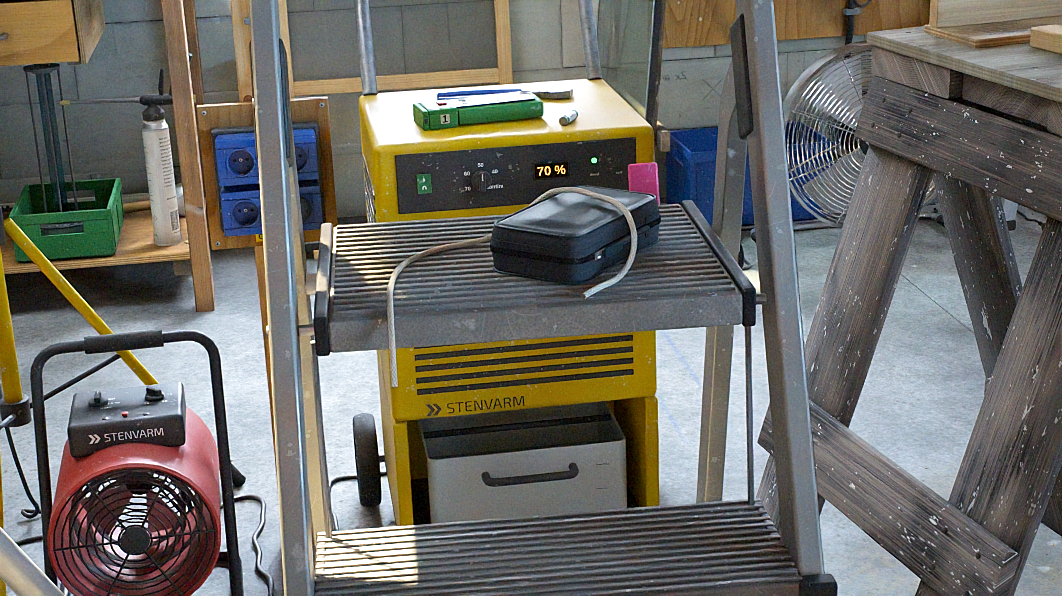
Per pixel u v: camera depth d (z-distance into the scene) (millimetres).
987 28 2388
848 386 2435
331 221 2583
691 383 3396
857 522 2319
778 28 4575
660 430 3175
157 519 2410
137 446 2432
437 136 2403
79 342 2551
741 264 1598
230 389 3461
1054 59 2217
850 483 2350
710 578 1341
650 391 2554
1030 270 2109
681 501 2882
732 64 1478
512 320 1354
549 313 1355
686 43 4546
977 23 2424
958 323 3674
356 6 2718
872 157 2478
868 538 2727
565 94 2609
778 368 1373
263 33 1358
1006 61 2217
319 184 2536
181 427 2453
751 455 1455
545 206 1470
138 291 4107
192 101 3791
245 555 2752
